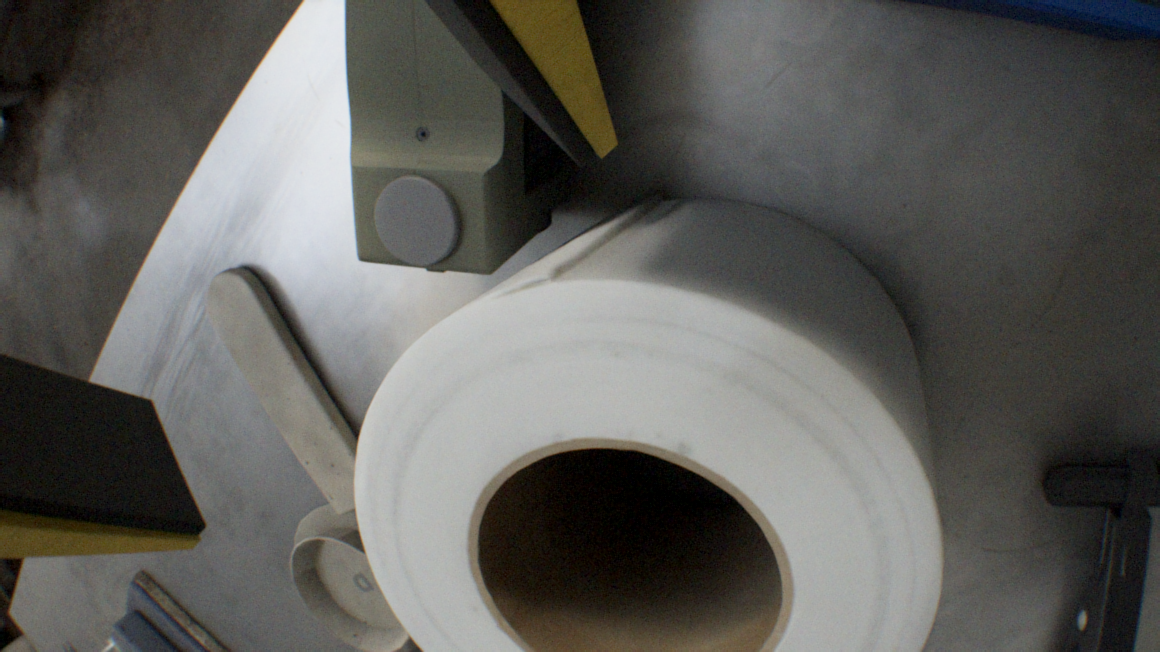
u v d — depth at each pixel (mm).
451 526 191
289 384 324
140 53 1444
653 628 217
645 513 274
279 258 319
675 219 220
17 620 612
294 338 327
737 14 233
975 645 270
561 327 165
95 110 1540
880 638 163
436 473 188
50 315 1827
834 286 197
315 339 325
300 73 289
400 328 308
